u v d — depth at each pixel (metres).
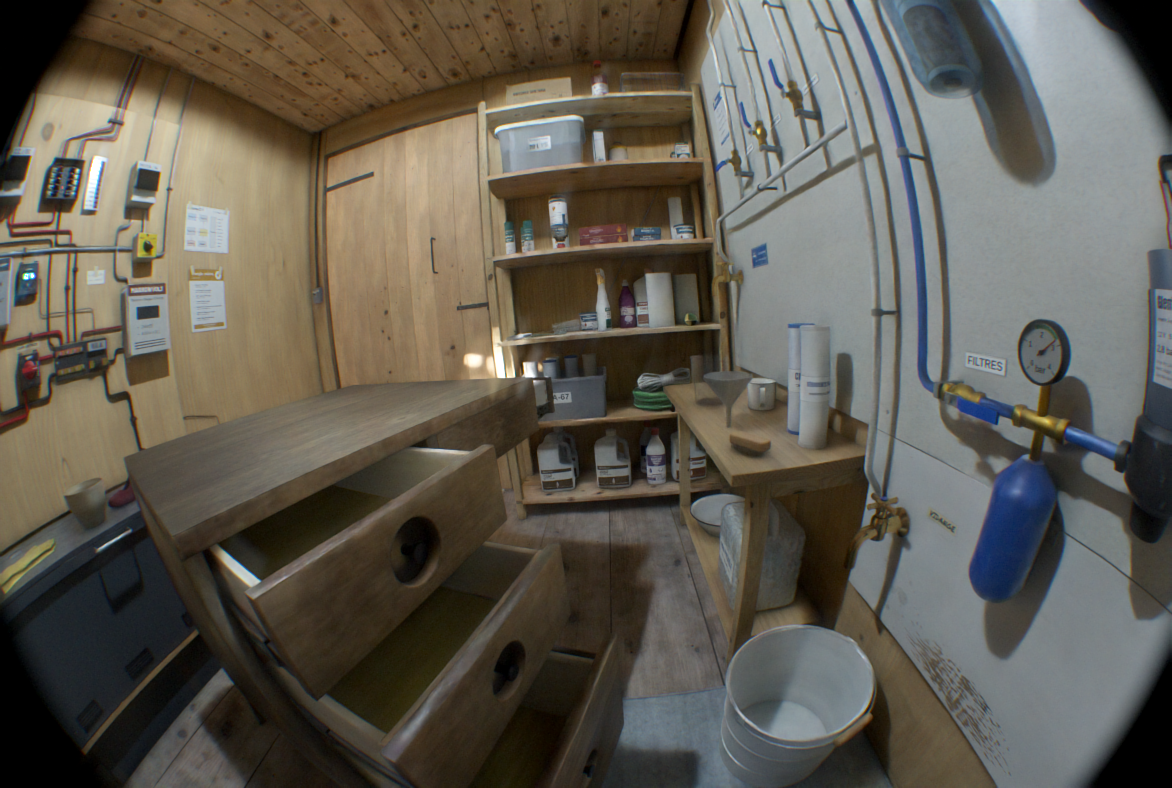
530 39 1.368
